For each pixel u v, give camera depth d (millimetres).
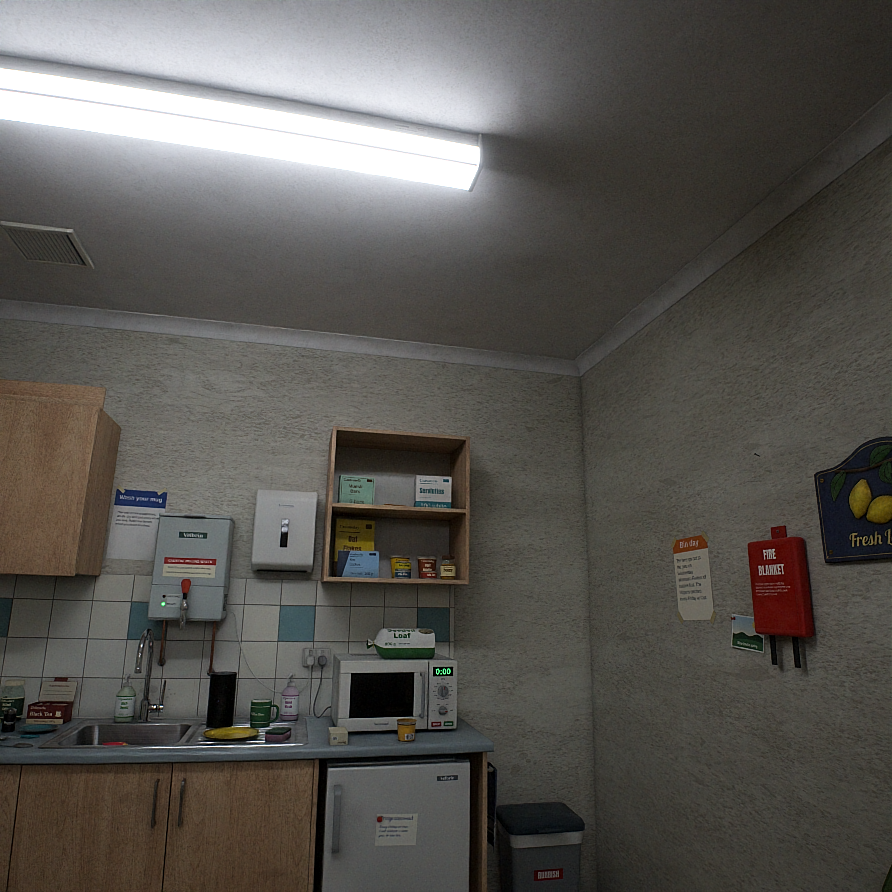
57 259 2274
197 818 1904
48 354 2670
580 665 2915
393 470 2907
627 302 2596
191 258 2295
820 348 1724
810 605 1680
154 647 2494
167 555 2429
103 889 1796
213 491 2705
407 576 2558
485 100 1542
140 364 2757
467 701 2752
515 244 2184
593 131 1639
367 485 2646
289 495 2674
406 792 2066
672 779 2234
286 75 1469
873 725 1465
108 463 2520
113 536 2563
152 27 1334
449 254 2255
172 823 1884
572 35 1350
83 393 2387
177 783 1914
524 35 1354
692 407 2301
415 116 1599
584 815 2753
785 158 1715
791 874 1659
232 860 1899
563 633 2933
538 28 1335
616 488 2822
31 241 2163
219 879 1877
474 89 1508
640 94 1510
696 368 2293
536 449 3127
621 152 1716
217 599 2435
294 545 2622
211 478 2716
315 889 2266
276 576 2684
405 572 2557
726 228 2057
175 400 2757
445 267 2345
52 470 2268
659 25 1318
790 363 1833
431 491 2748
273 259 2301
